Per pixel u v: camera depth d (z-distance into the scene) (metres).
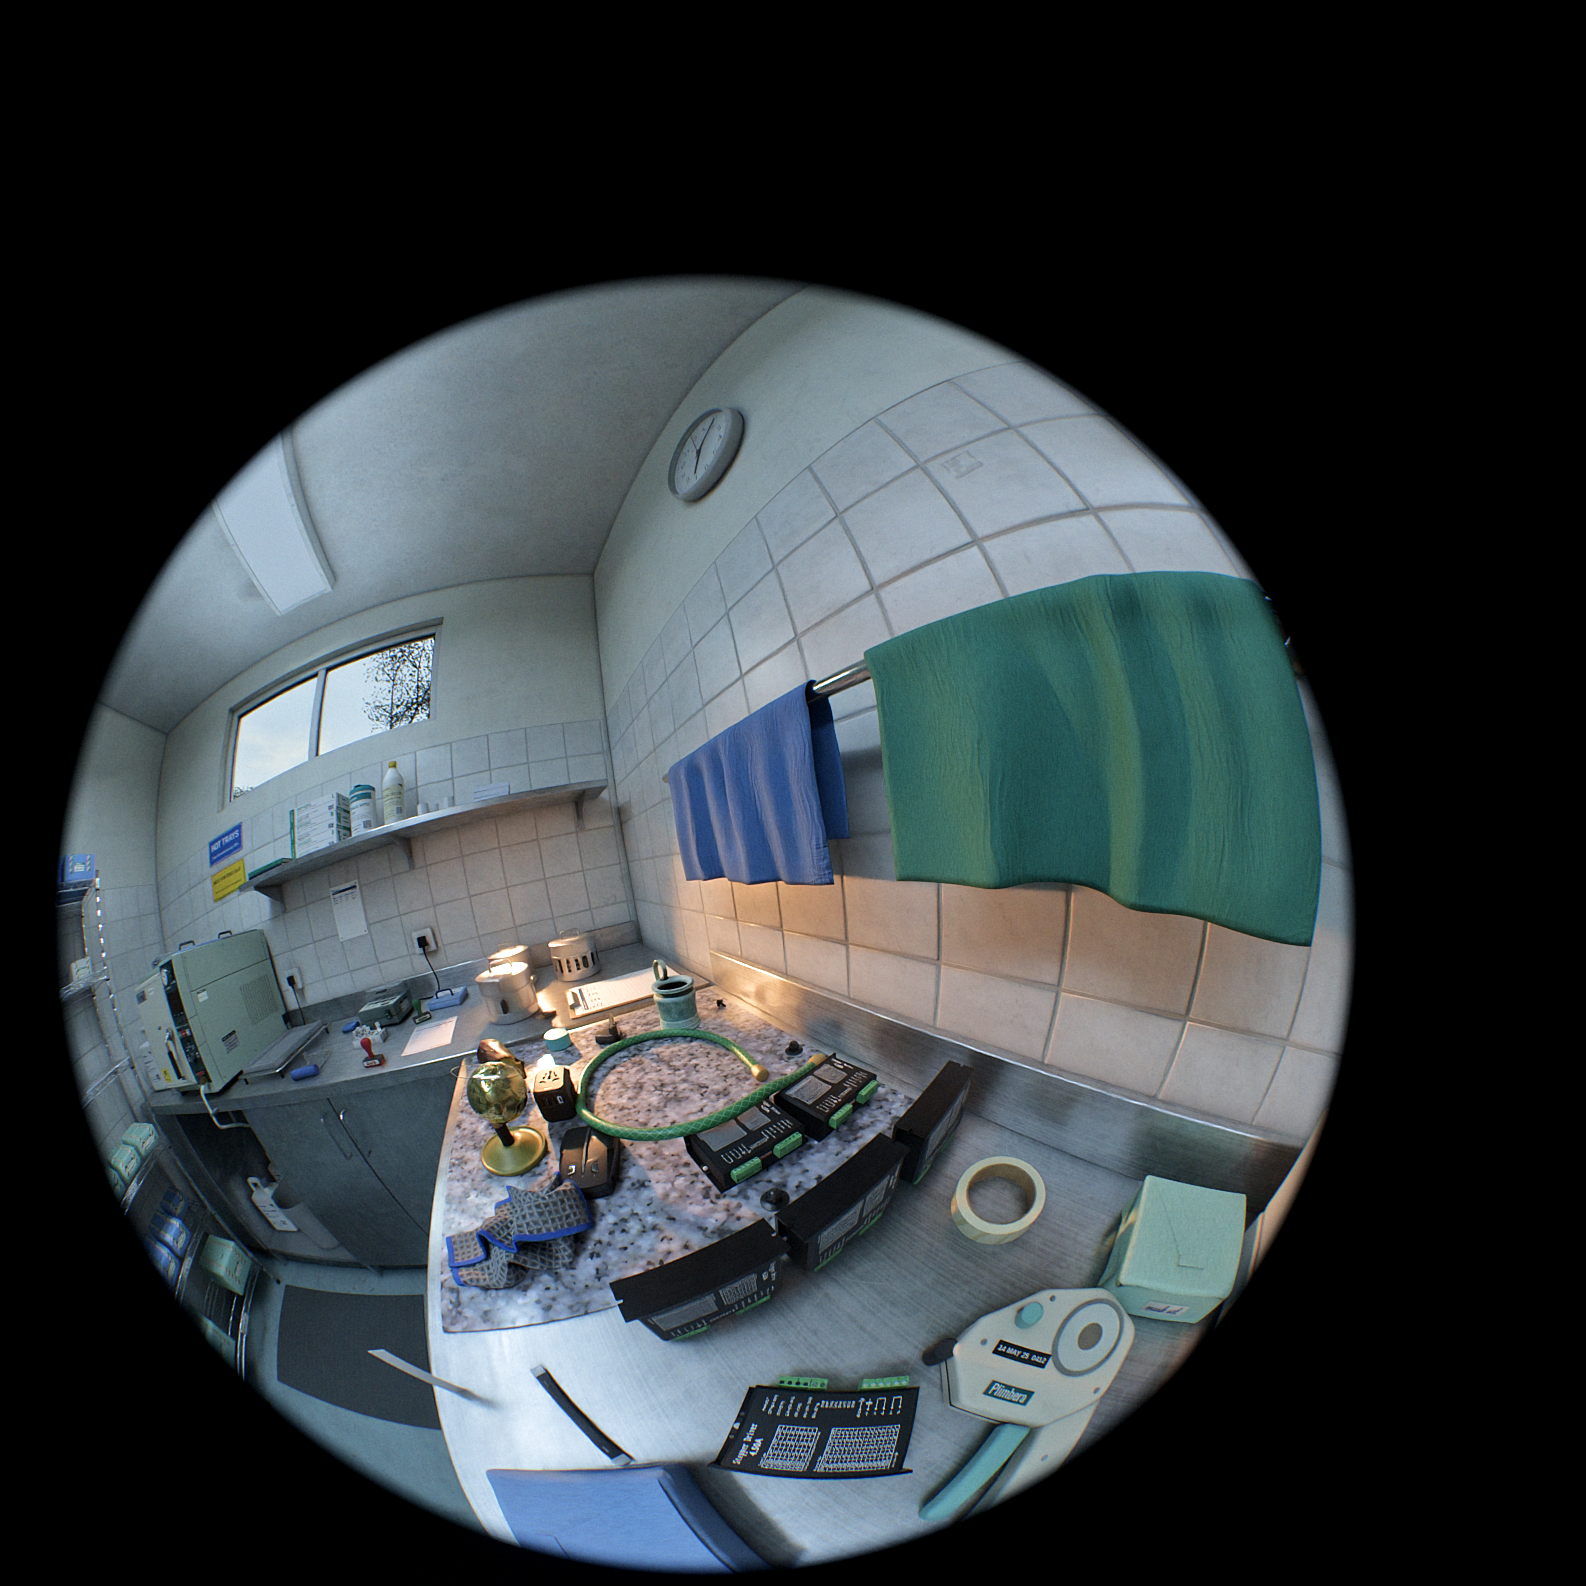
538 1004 0.897
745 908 0.734
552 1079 0.459
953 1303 0.120
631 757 1.135
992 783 0.188
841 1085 0.397
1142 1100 0.126
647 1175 0.341
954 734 0.207
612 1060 0.605
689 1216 0.280
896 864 0.297
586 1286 0.196
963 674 0.178
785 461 0.230
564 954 1.075
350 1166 0.512
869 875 0.441
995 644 0.148
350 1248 0.445
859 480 0.182
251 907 0.655
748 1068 0.529
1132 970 0.158
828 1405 0.063
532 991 0.872
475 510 0.490
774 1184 0.306
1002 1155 0.241
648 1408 0.081
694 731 0.738
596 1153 0.347
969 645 0.165
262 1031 0.573
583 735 1.286
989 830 0.199
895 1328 0.120
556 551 0.902
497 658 1.059
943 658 0.189
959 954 0.342
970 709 0.184
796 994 0.606
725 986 0.847
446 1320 0.120
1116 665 0.073
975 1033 0.332
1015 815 0.185
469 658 1.003
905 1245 0.195
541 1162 0.361
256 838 0.637
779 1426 0.053
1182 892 0.079
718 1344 0.142
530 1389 0.079
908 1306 0.136
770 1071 0.511
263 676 0.438
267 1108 0.374
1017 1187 0.196
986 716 0.175
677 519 0.514
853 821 0.441
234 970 0.475
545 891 1.307
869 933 0.462
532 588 1.036
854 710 0.381
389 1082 0.576
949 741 0.215
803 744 0.354
